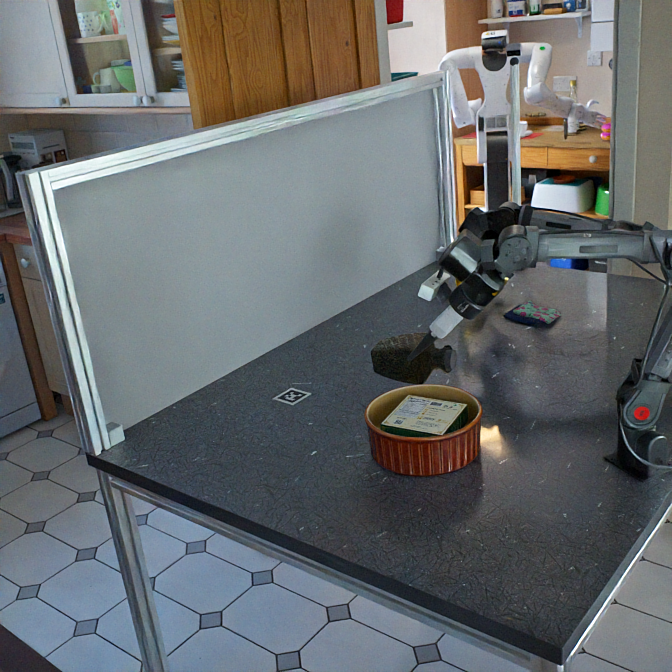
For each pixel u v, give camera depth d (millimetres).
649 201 2429
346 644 2383
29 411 3862
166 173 1833
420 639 2372
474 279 1425
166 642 2462
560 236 1390
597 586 1236
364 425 1768
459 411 1610
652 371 1439
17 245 3597
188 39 2171
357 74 2761
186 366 1973
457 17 4839
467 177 5224
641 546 1355
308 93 2570
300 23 2492
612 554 1300
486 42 4156
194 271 1944
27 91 3604
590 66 4829
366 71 2777
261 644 2416
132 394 1858
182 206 1883
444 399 1715
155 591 2689
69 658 2440
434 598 1255
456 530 1397
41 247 1605
